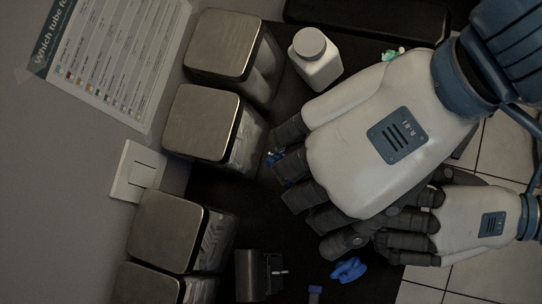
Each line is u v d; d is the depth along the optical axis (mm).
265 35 911
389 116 367
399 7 875
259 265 659
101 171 628
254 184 855
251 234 838
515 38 274
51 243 554
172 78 750
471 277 1556
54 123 518
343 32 899
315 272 799
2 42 413
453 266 1581
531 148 1593
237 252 652
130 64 632
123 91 633
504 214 565
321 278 794
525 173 1581
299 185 455
